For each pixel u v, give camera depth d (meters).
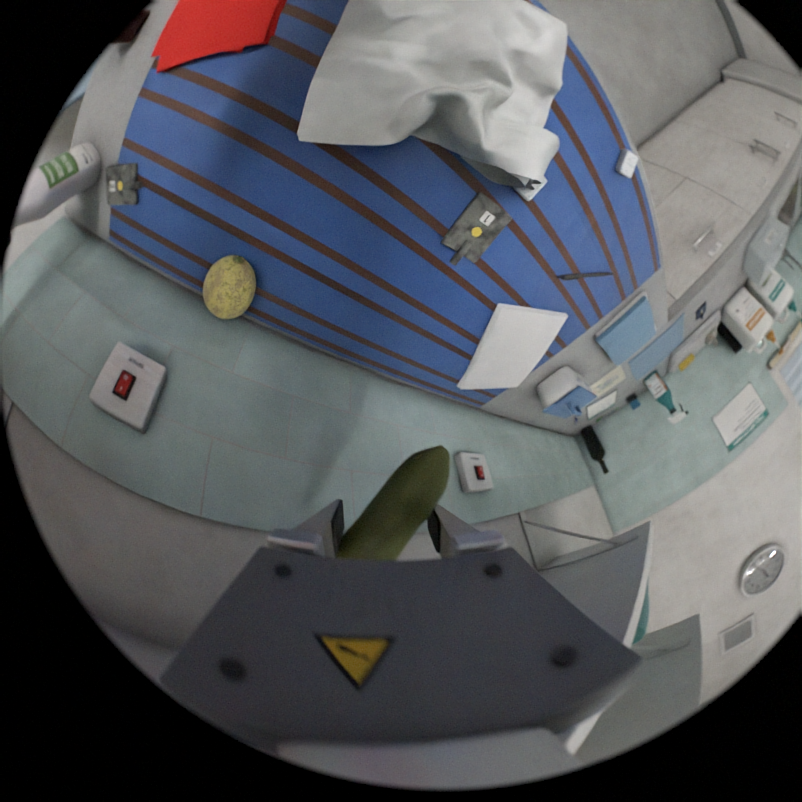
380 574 0.063
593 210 0.320
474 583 0.060
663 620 0.376
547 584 0.054
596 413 1.032
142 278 0.193
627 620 0.091
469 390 0.608
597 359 0.657
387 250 0.316
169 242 0.198
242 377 0.283
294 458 0.276
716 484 0.591
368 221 0.282
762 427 0.488
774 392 0.477
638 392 1.041
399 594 0.053
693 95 0.555
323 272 0.315
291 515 0.223
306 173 0.219
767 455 0.416
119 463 0.087
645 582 0.153
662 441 0.899
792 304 0.369
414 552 0.302
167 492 0.123
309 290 0.329
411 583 0.059
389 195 0.264
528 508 0.558
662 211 0.716
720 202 0.500
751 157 0.329
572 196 0.300
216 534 0.144
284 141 0.183
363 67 0.133
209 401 0.225
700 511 0.593
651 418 0.989
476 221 0.304
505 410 0.744
